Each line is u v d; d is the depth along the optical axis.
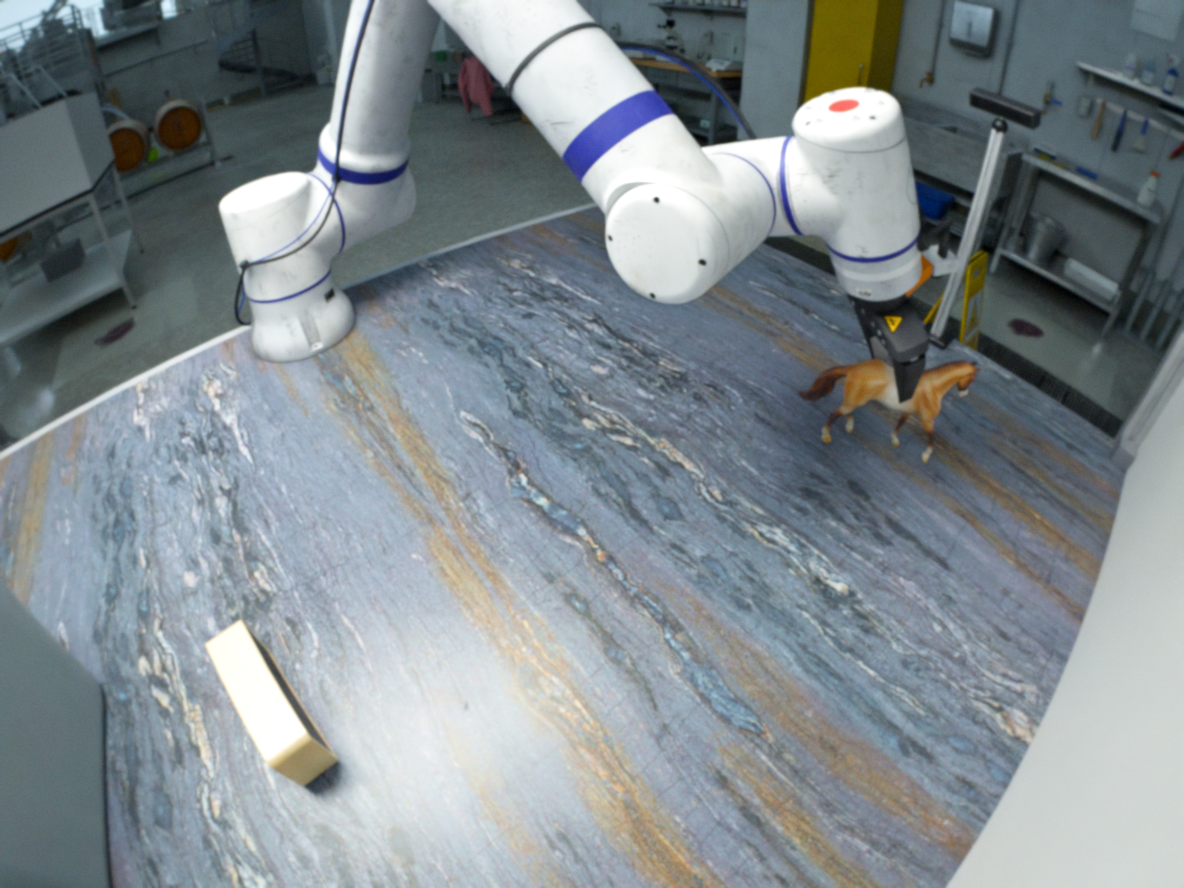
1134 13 1.790
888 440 0.729
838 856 0.358
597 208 1.367
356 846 0.370
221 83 12.615
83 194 2.314
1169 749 0.187
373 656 0.508
